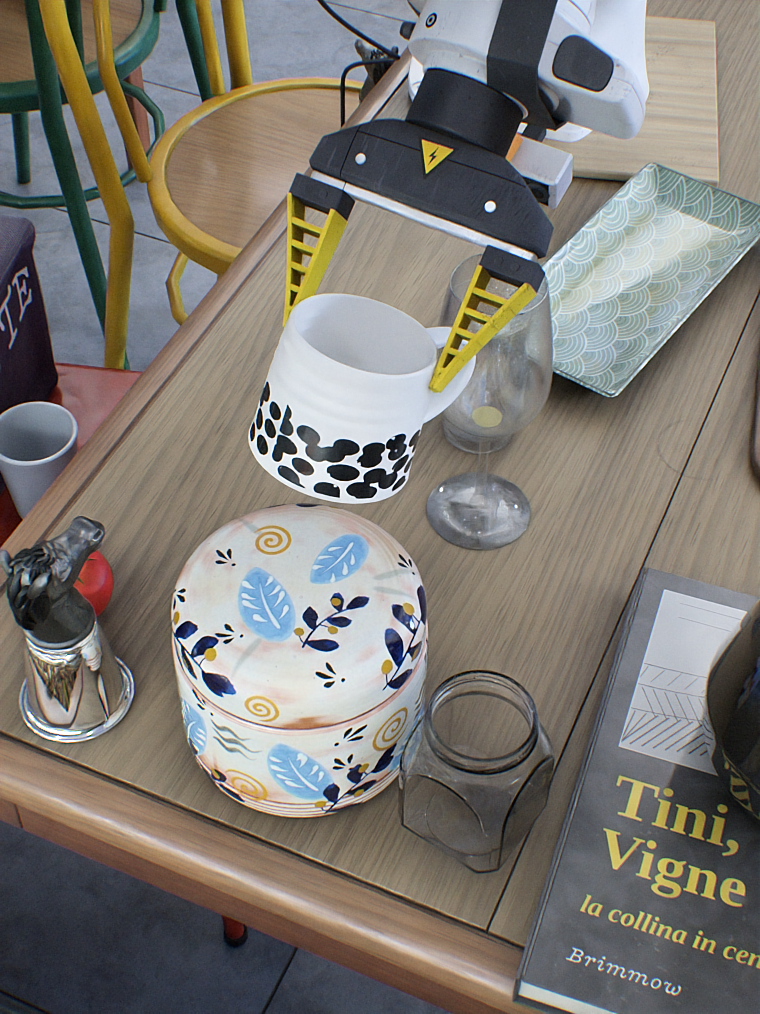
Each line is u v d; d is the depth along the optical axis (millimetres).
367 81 1786
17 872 1709
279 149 1863
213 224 1767
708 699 849
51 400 1553
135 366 2276
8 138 2668
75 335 2321
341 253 1257
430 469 1092
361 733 837
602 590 1018
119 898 1689
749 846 856
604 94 767
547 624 998
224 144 1871
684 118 1378
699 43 1464
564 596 1014
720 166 1346
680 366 1169
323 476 807
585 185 1325
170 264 2439
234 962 1640
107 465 1090
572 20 788
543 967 806
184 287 2401
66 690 906
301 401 791
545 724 945
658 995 796
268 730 823
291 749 832
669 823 865
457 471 1091
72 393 1560
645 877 842
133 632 989
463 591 1016
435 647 984
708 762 893
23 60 1994
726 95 1423
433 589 1017
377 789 894
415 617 837
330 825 895
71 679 902
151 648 981
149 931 1663
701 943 816
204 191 1808
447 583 1020
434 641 987
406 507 1066
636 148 1345
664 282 1226
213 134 1888
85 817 904
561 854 851
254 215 1776
